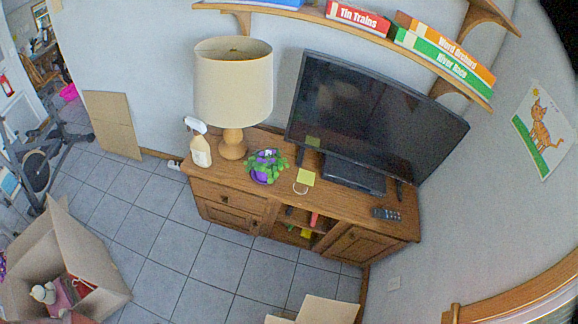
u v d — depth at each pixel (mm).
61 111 2166
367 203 876
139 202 1501
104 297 848
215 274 1266
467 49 387
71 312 389
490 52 314
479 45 334
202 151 846
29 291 839
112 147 1691
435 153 679
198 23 748
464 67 319
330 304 750
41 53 2002
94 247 1070
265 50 656
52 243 949
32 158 1194
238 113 660
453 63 334
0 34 731
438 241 671
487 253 375
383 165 857
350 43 639
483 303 307
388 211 834
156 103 1236
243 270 1290
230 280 1251
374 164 875
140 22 775
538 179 184
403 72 630
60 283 987
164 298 1162
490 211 404
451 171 675
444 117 545
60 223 770
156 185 1587
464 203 558
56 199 1462
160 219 1440
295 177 931
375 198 892
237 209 1089
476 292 366
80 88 1281
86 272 758
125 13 732
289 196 878
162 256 1303
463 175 588
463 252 499
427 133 634
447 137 596
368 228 835
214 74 561
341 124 782
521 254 219
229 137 889
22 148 1058
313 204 863
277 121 1091
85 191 1524
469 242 482
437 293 564
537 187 188
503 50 246
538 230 166
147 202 1505
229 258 1325
